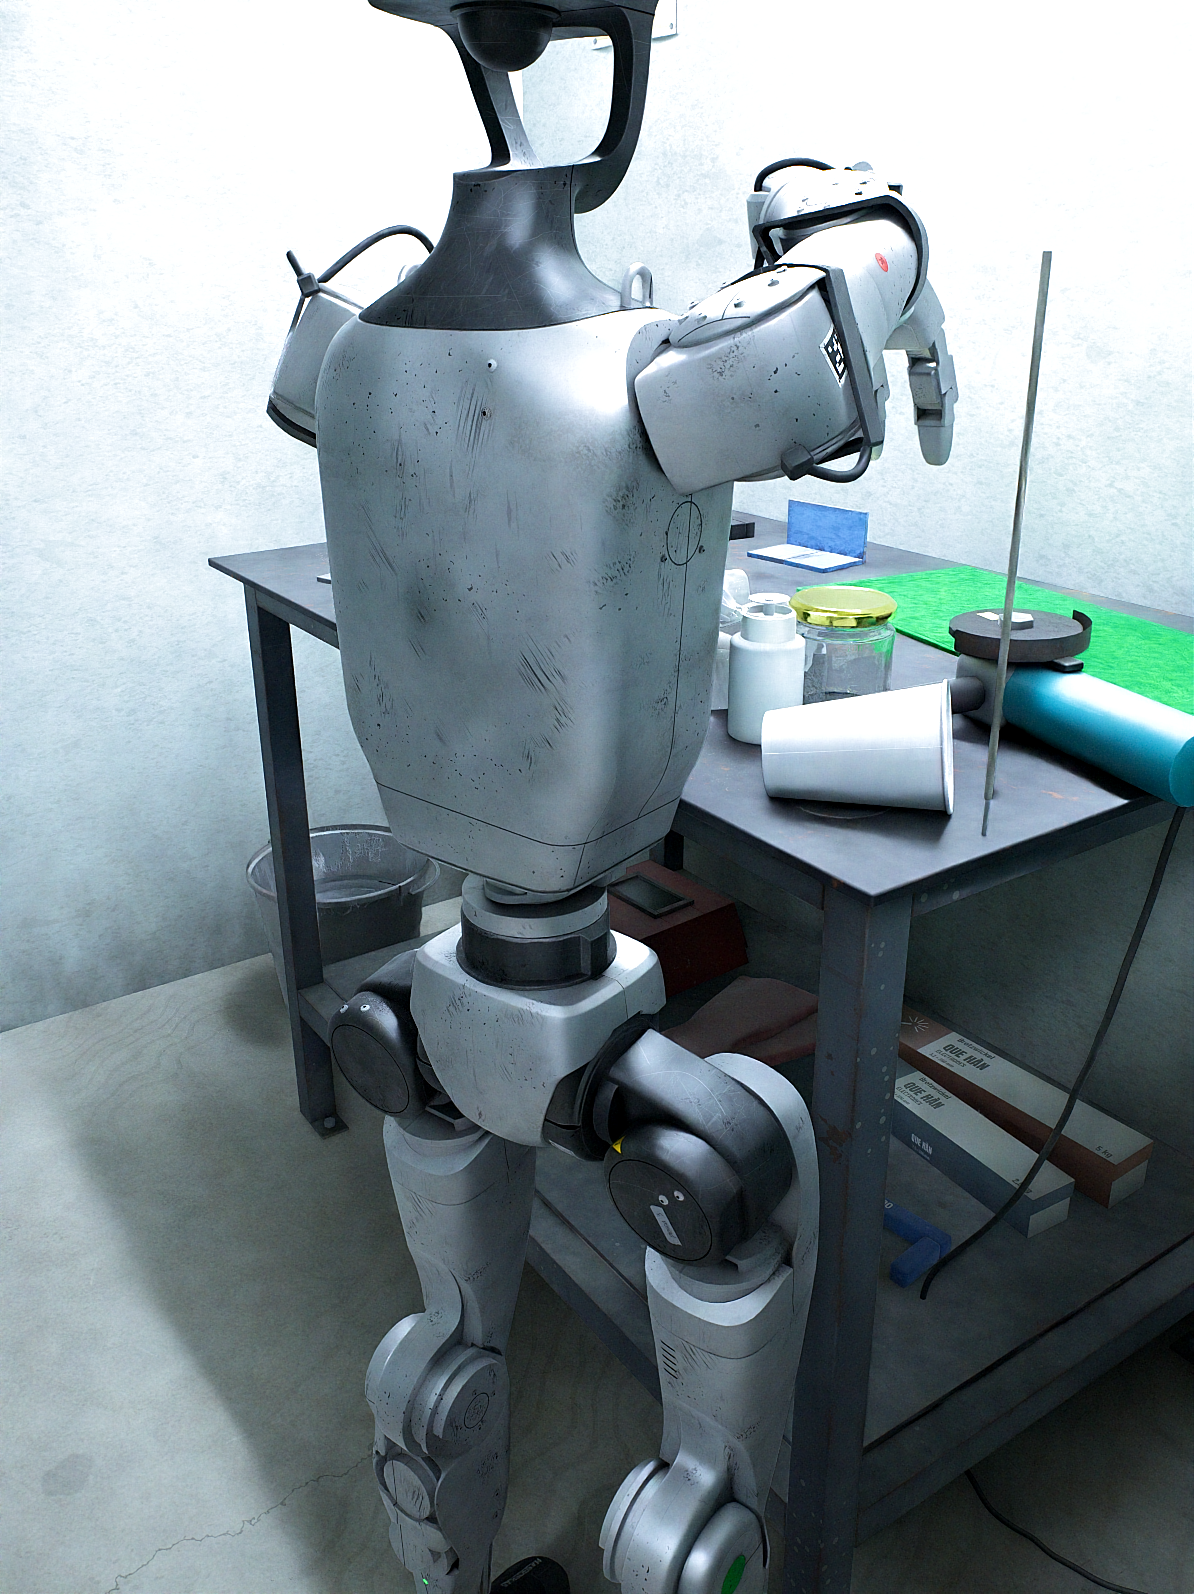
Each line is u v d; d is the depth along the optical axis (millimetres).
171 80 1871
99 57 1814
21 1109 1965
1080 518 1488
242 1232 1718
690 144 1869
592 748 663
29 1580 1275
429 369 640
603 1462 1393
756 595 1028
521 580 642
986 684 1050
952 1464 1146
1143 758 912
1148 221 1348
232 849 2285
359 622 725
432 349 639
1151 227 1347
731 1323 810
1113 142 1360
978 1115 1474
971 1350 1230
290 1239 1706
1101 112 1364
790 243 738
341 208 2058
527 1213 1022
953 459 1615
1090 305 1421
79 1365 1518
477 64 678
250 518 2126
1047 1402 1213
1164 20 1291
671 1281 839
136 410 1980
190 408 2022
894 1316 1270
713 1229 742
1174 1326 1559
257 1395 1477
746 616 1014
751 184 1789
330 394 686
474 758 706
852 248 651
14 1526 1329
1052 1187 1362
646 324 614
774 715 919
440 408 639
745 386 588
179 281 1958
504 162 685
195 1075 2041
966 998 1795
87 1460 1400
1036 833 881
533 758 680
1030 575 1560
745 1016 1701
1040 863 944
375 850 2236
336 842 2235
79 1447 1415
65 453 1943
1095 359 1430
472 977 786
